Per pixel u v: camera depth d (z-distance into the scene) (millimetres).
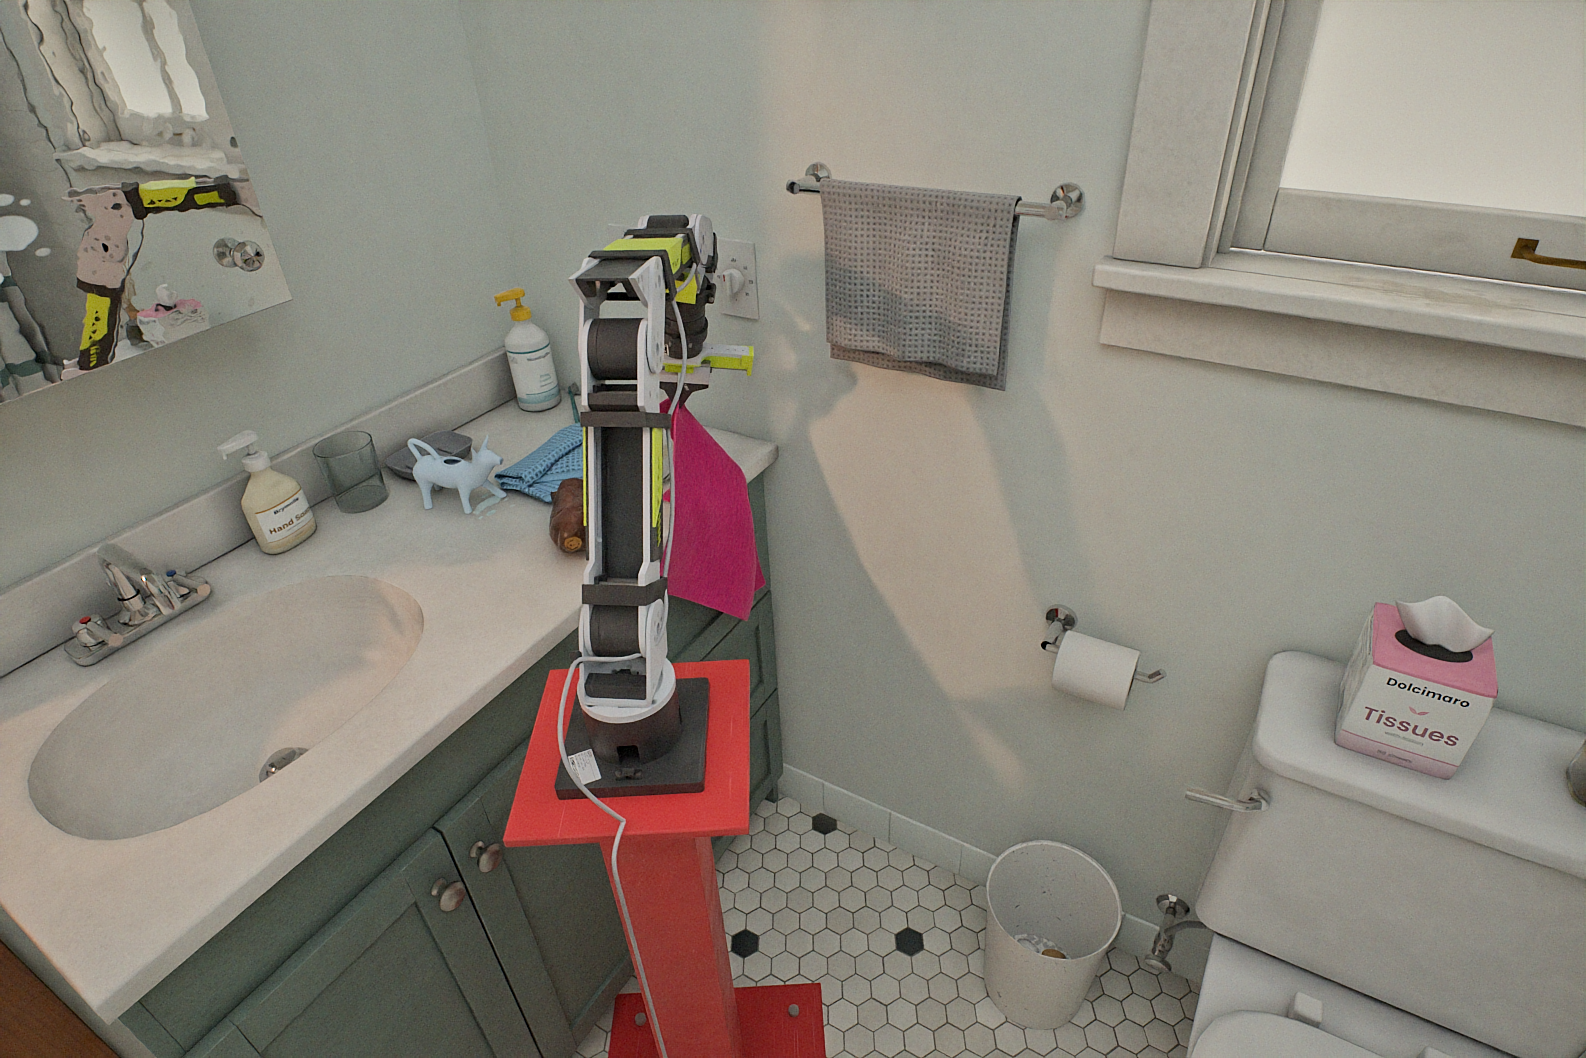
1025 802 1475
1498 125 795
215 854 743
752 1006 1461
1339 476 944
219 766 1005
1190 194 866
